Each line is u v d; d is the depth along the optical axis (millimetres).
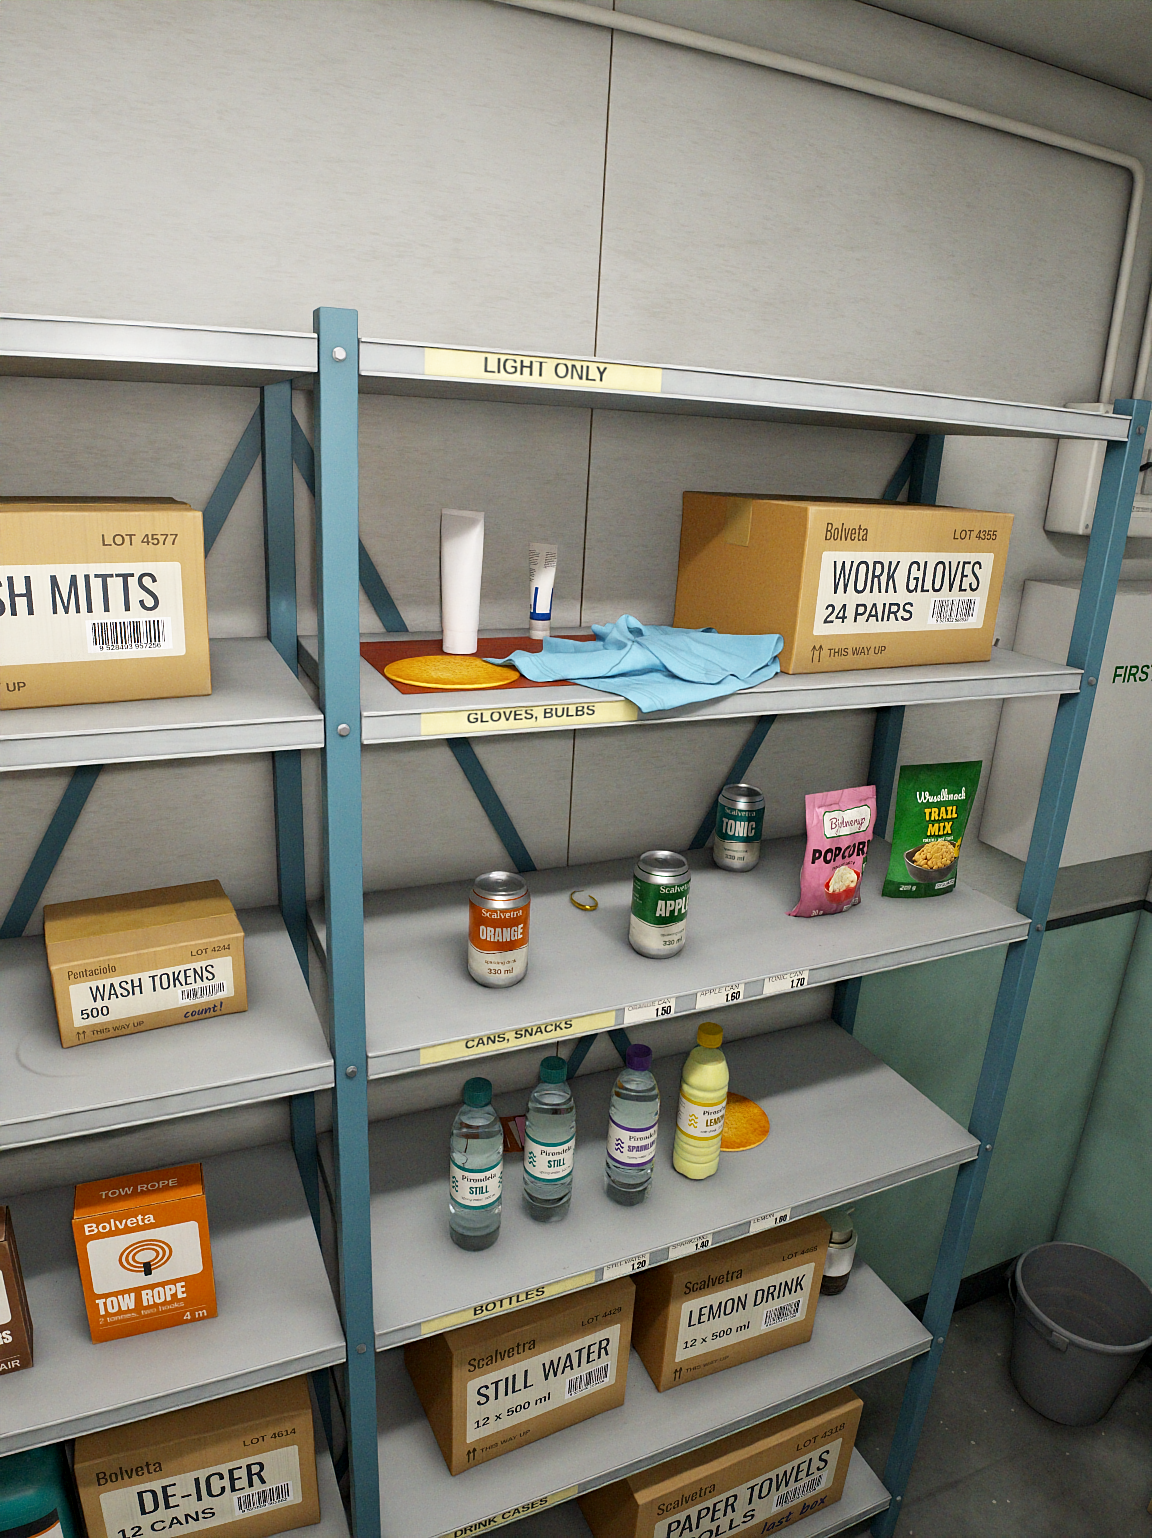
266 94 977
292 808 1180
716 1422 1370
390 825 1276
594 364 836
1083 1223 2200
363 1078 951
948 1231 1484
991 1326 2154
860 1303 1584
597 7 1061
